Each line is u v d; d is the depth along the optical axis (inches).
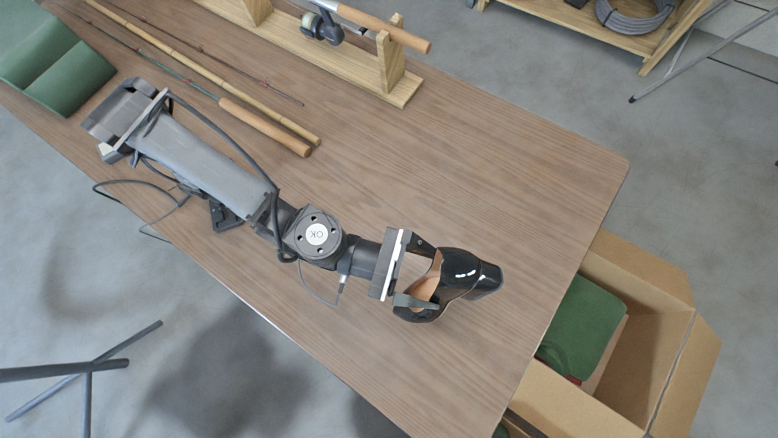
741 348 49.74
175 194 33.17
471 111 33.47
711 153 60.20
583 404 38.58
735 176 58.43
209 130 35.43
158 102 15.67
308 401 52.31
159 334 57.77
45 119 37.88
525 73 69.35
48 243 65.54
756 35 64.85
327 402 52.03
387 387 25.83
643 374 41.89
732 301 51.94
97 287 61.62
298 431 51.04
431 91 34.68
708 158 59.93
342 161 32.81
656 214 57.40
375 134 33.52
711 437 46.50
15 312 61.35
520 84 68.56
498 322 26.71
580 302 47.52
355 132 33.80
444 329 26.88
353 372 26.39
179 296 59.72
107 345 57.89
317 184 32.20
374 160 32.55
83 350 57.96
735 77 64.90
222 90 37.10
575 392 38.69
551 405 40.08
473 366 25.81
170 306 59.25
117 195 33.70
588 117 64.71
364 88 35.15
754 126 61.22
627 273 42.28
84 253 64.16
